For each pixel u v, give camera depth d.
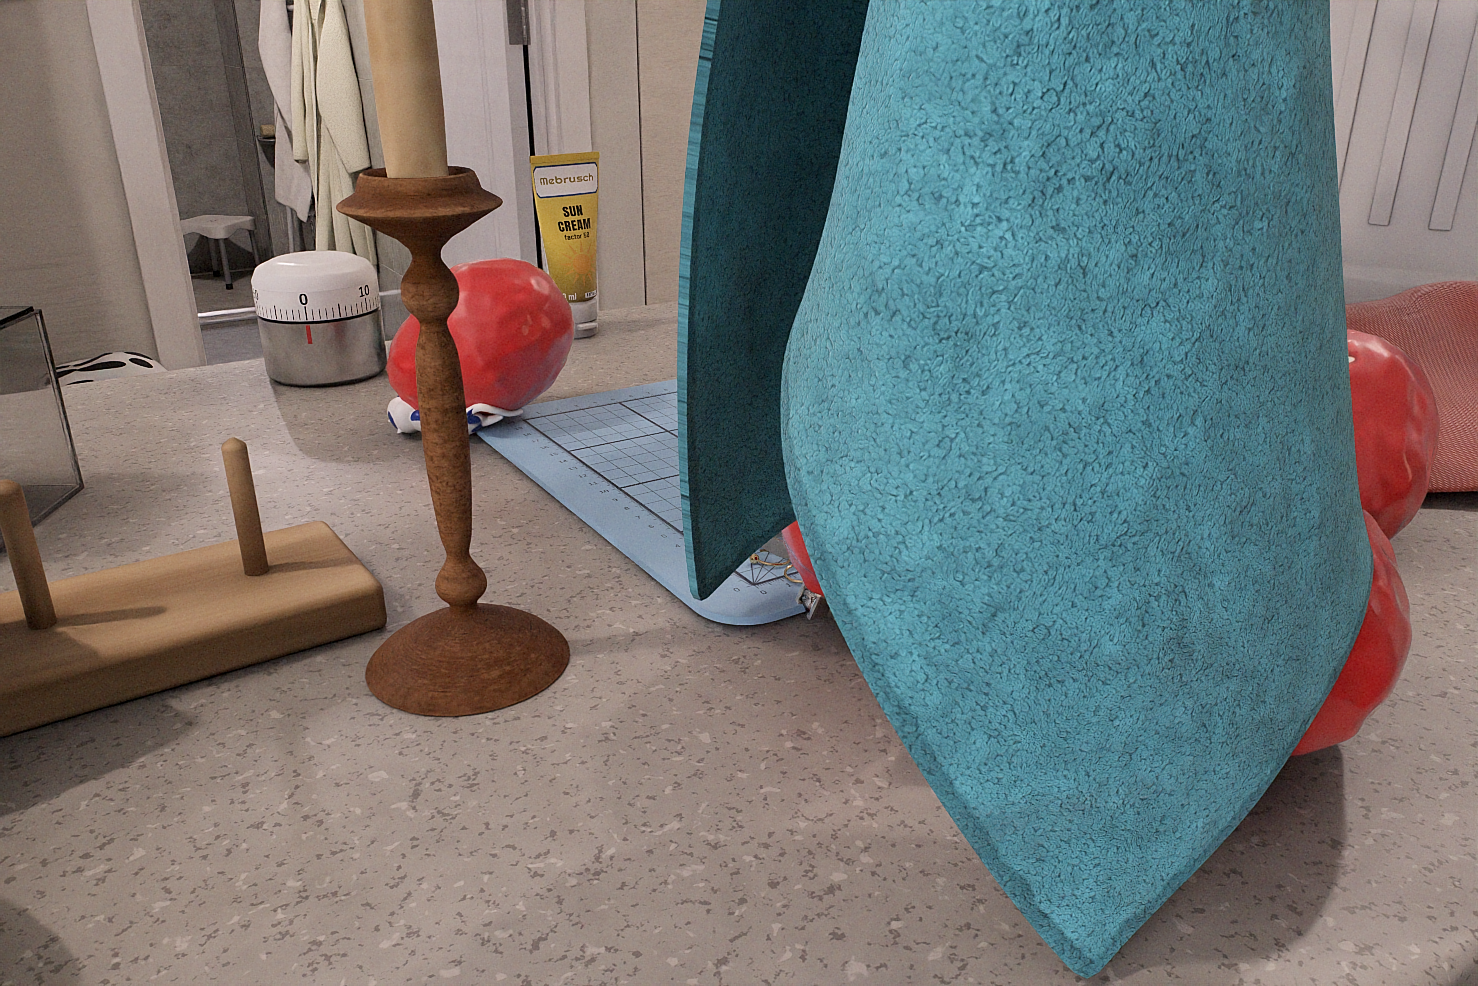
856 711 0.313
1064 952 0.221
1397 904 0.244
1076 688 0.198
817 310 0.193
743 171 0.221
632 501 0.441
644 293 2.580
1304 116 0.181
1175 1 0.159
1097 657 0.196
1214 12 0.162
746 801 0.277
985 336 0.174
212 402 0.568
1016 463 0.180
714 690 0.323
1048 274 0.169
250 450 0.504
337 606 0.342
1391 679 0.255
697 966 0.228
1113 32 0.159
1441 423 0.492
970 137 0.165
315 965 0.228
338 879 0.251
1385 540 0.272
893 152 0.172
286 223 4.888
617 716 0.310
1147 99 0.162
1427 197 0.682
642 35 2.376
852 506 0.193
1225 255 0.176
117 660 0.310
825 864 0.256
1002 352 0.174
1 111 1.837
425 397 0.300
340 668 0.333
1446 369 0.536
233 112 4.980
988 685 0.197
